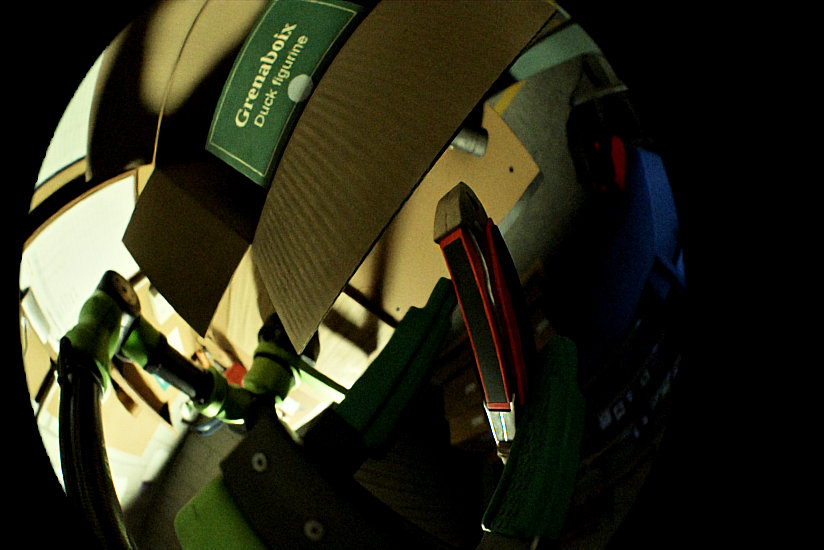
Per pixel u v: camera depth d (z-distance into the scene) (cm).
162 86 8.0
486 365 6.4
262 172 16.1
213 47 9.5
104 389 5.9
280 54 9.4
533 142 64.3
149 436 48.3
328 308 11.9
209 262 18.3
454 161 23.8
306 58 9.7
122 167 10.3
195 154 22.0
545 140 59.6
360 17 6.9
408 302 38.7
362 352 47.2
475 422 109.5
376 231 8.9
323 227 11.1
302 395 69.0
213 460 111.1
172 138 15.4
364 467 172.5
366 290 39.4
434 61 5.1
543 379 5.2
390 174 7.9
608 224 58.0
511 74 15.7
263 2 7.5
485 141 17.8
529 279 108.6
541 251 95.9
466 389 132.9
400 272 35.8
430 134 6.4
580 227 74.1
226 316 55.4
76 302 10.3
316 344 46.7
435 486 190.3
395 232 32.2
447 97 5.5
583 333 110.3
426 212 29.2
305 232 12.3
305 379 43.3
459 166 24.0
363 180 8.9
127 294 13.2
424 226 30.4
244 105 12.4
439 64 5.1
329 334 46.4
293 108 12.5
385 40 6.1
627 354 70.7
